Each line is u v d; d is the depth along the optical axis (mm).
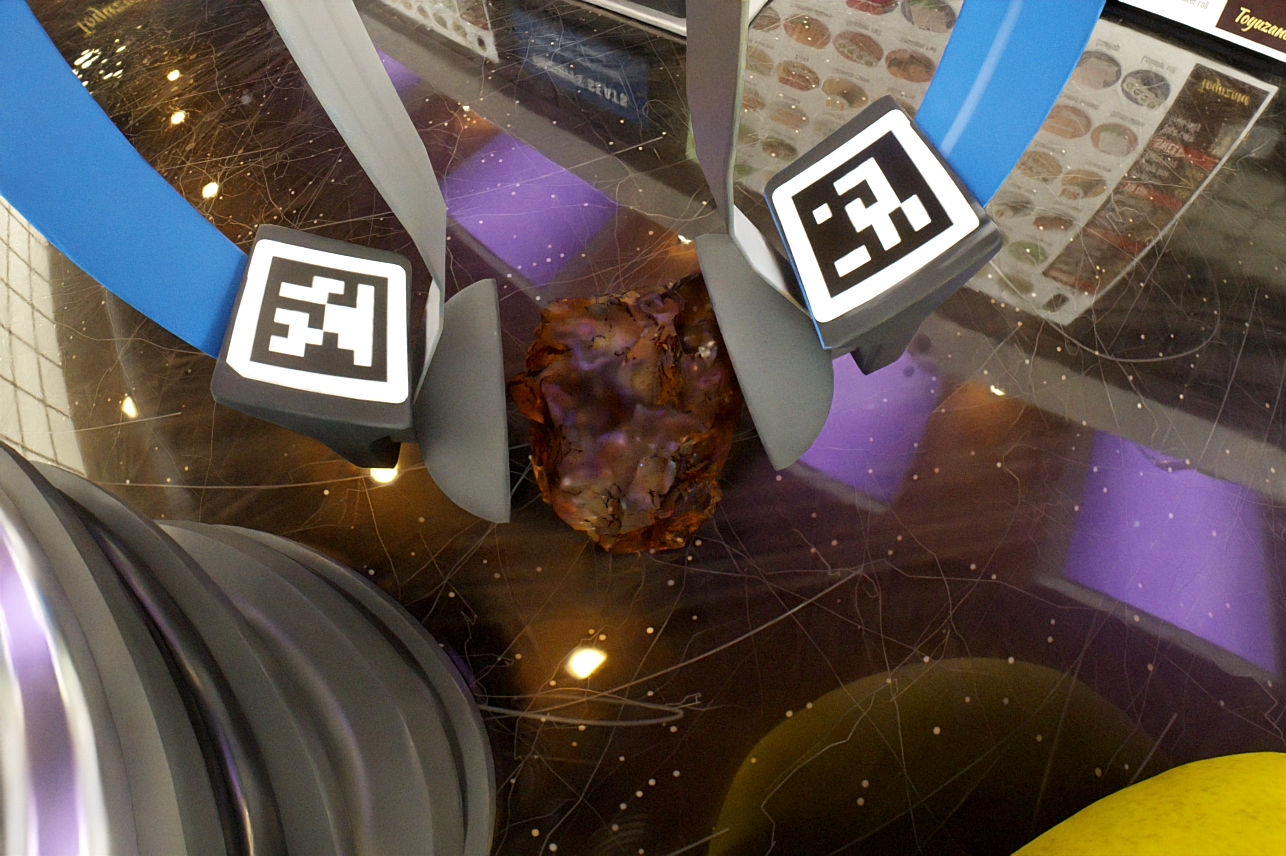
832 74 149
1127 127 93
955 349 70
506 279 111
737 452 68
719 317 54
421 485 71
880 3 175
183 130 173
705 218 116
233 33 234
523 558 57
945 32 153
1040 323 65
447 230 125
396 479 72
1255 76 75
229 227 131
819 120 134
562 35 192
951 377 66
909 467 54
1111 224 74
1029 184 95
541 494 68
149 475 66
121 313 104
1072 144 98
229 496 65
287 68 200
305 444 78
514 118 158
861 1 178
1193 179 67
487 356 56
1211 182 63
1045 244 80
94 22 280
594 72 171
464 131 156
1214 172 64
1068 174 91
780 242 105
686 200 122
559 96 164
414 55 196
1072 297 66
